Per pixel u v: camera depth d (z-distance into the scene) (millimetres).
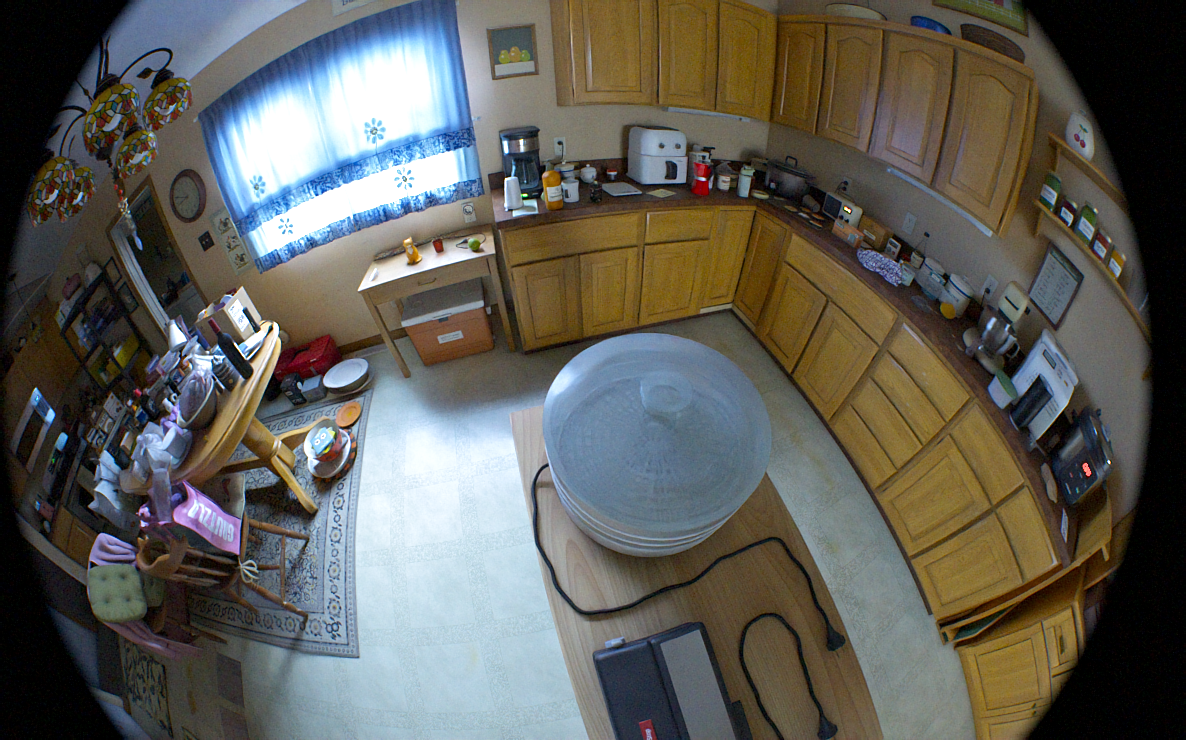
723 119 1694
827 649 293
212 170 904
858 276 1079
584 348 2084
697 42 1074
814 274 1327
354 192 1437
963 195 536
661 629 374
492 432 1684
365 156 1304
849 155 1242
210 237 1157
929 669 464
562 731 729
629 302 1871
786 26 909
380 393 1910
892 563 940
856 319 1135
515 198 1388
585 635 377
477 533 1313
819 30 750
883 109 722
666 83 1244
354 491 1428
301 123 1003
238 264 1388
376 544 1250
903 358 911
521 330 1834
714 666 275
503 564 1217
